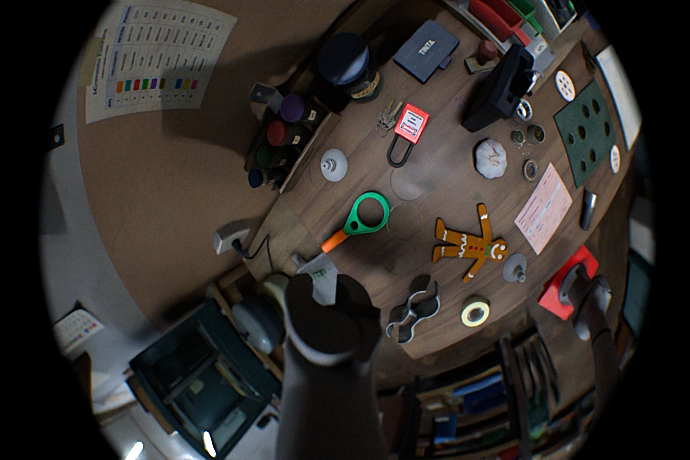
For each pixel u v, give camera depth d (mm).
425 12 173
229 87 183
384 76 238
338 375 91
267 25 142
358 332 113
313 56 217
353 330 115
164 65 83
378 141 273
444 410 1038
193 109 161
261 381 563
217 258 576
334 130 295
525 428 284
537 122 157
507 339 904
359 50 160
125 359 260
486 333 1011
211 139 227
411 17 185
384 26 207
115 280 158
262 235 671
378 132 269
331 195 331
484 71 170
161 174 179
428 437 1707
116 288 166
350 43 161
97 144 53
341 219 336
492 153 179
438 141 238
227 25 106
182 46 85
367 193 291
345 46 164
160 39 57
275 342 508
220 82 165
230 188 368
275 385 591
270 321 504
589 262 161
